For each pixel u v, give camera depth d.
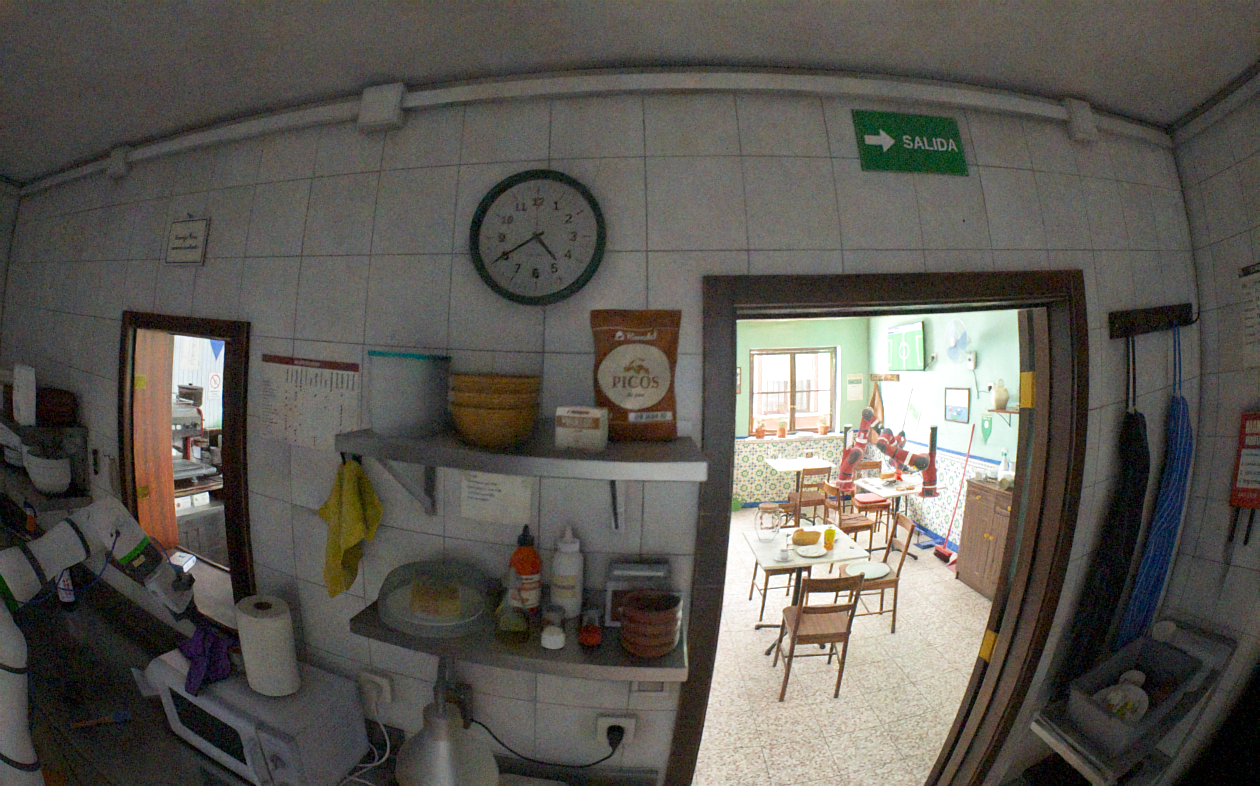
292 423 1.069
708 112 1.044
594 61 1.083
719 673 2.286
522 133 1.107
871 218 0.938
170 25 0.822
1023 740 0.468
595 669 0.635
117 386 1.209
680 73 1.046
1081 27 0.599
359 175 1.163
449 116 1.150
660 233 1.011
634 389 0.866
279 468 1.054
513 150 1.103
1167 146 0.745
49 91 0.937
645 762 0.767
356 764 0.755
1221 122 0.468
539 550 0.925
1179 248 0.700
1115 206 0.793
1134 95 0.708
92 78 0.941
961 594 2.471
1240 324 0.425
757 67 1.045
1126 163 0.798
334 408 1.057
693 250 0.994
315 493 1.027
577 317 1.007
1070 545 0.652
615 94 1.084
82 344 1.282
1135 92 0.694
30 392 0.995
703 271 0.982
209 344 3.147
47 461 1.009
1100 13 0.531
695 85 1.034
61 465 1.062
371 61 1.071
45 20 0.658
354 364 1.069
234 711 0.626
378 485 1.006
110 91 1.026
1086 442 0.703
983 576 2.365
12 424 0.925
